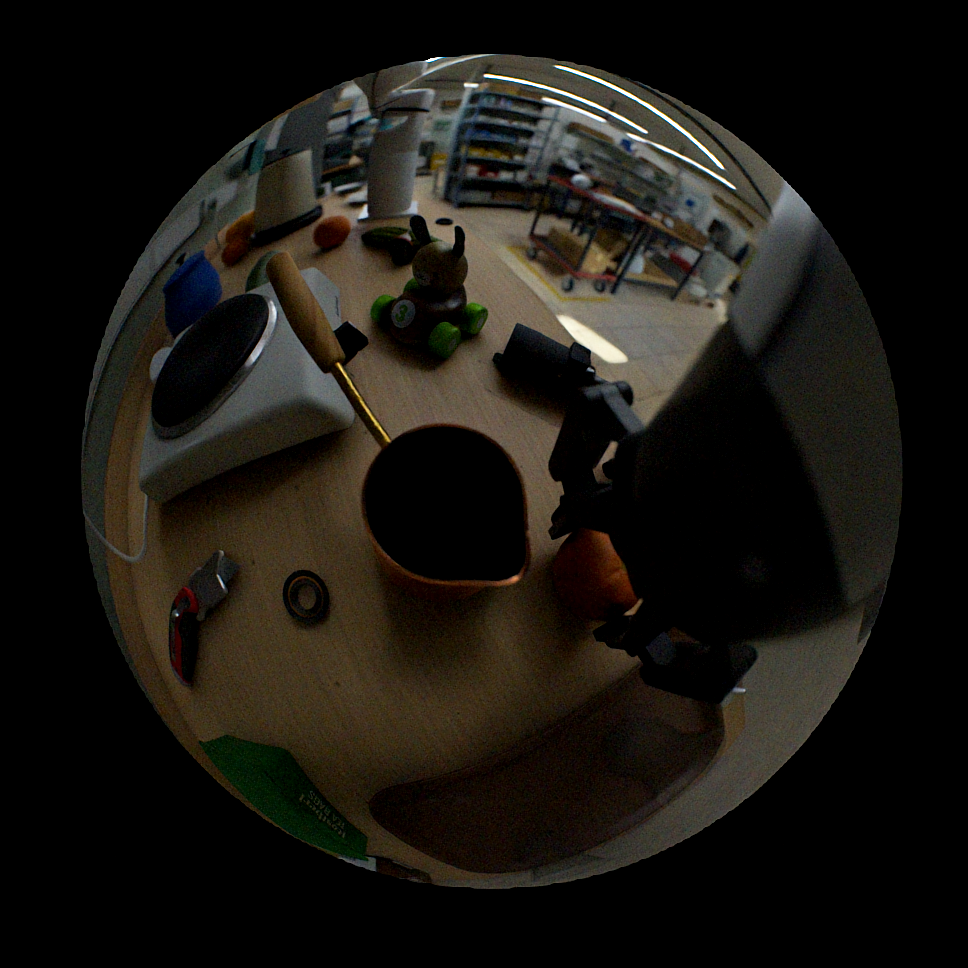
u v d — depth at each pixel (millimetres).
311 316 110
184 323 186
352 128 744
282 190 232
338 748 112
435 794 106
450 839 76
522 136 1811
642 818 78
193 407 116
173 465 112
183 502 147
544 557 198
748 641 337
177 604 99
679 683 80
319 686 131
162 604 101
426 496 196
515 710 151
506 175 2228
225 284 259
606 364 1665
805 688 90
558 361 226
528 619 179
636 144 1809
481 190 2546
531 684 160
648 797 105
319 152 502
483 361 259
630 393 110
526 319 299
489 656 164
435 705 144
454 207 2471
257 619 137
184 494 150
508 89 774
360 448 203
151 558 111
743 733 137
